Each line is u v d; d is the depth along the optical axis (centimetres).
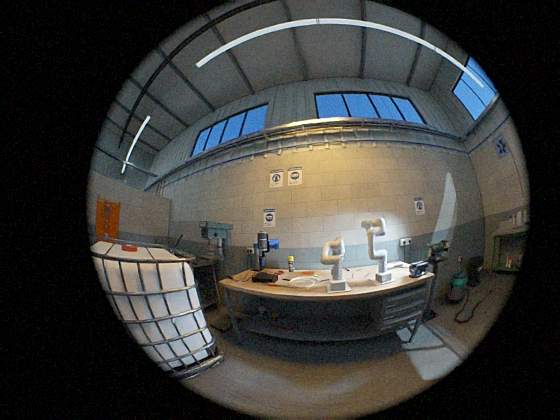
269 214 183.9
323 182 181.2
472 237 117.3
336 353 79.2
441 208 144.6
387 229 156.0
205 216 203.5
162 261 47.3
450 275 117.5
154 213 181.2
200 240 196.4
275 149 198.7
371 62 167.1
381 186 167.8
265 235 127.0
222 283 98.7
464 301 61.9
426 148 165.7
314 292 92.9
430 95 186.7
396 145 175.4
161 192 259.5
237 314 150.7
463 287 73.2
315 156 190.8
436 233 139.9
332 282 92.8
